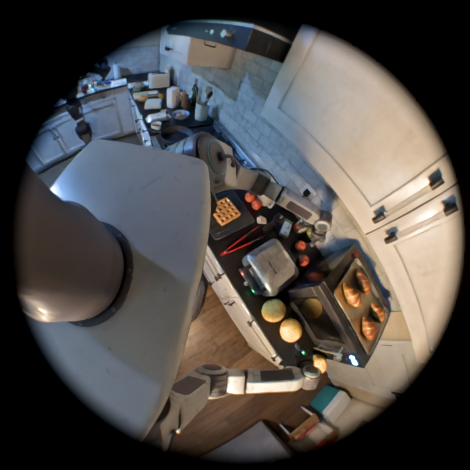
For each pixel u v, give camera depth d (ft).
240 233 2.779
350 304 1.739
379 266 2.107
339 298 1.723
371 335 1.497
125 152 0.425
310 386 1.085
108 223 0.331
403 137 0.661
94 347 0.219
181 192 0.425
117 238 0.322
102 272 0.208
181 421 0.506
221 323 4.760
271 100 1.387
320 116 1.117
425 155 0.580
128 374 0.222
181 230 0.383
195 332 4.427
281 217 2.429
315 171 2.479
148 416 0.190
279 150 2.885
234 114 3.328
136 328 0.269
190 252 0.369
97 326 0.240
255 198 3.202
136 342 0.257
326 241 2.928
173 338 0.284
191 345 4.227
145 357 0.250
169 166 0.450
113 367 0.217
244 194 3.160
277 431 3.405
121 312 0.271
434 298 0.765
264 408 3.803
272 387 1.104
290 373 1.204
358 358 1.481
